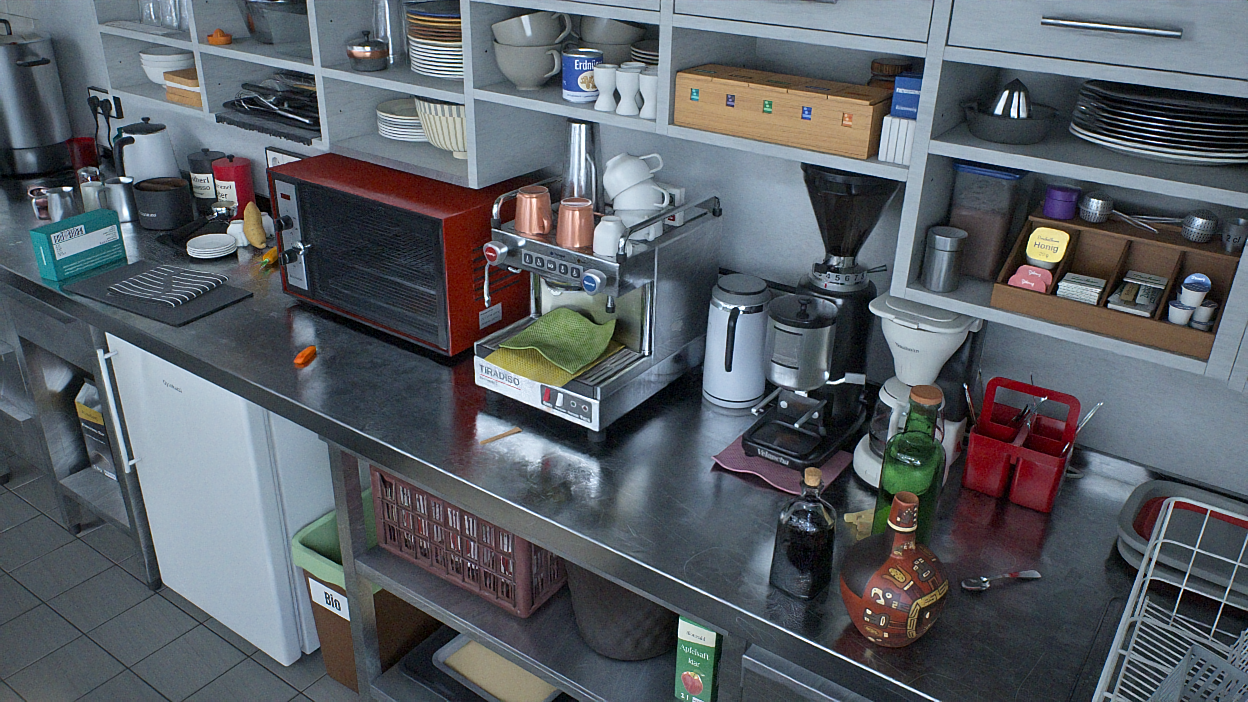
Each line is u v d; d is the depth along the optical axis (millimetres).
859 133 1482
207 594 2560
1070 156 1349
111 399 2391
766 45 1824
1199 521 1569
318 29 2093
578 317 1898
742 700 1505
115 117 3220
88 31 3175
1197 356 1317
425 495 1906
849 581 1304
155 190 2759
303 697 2412
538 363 1793
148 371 2313
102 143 3370
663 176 2070
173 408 2305
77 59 3274
